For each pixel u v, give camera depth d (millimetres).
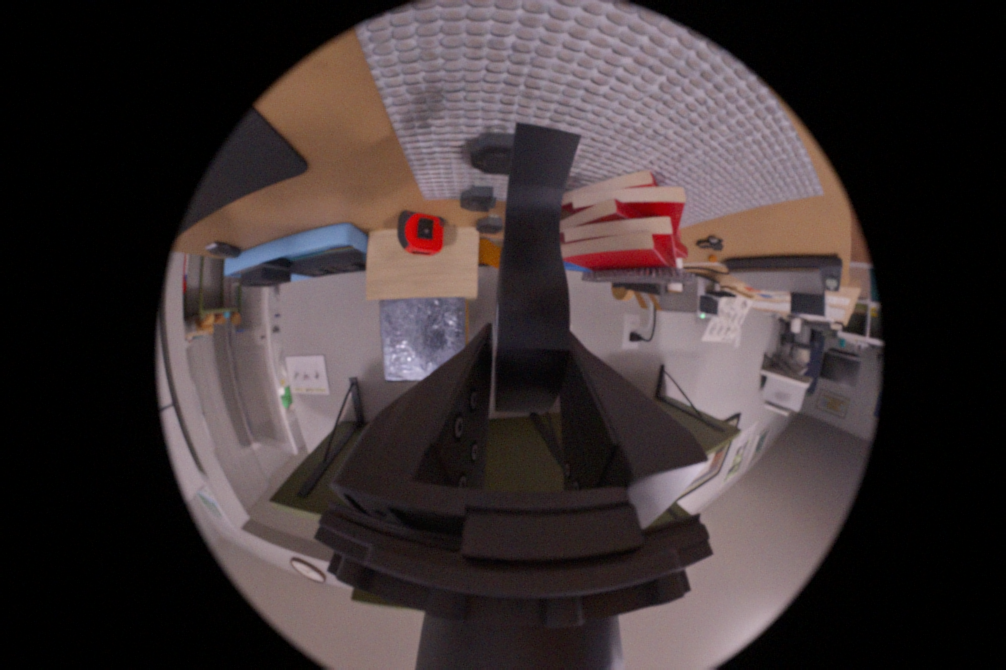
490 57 50
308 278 396
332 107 53
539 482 363
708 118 59
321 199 156
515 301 74
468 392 66
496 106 89
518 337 75
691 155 101
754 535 780
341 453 370
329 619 379
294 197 129
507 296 74
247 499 742
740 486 1340
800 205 76
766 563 503
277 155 62
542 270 80
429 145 125
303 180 111
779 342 1145
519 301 74
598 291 617
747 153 69
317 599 456
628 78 55
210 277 555
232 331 887
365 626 447
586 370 65
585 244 211
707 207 168
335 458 349
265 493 979
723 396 930
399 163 141
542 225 86
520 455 445
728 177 105
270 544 468
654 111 73
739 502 1165
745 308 608
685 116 67
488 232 316
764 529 772
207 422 540
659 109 71
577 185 192
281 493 207
